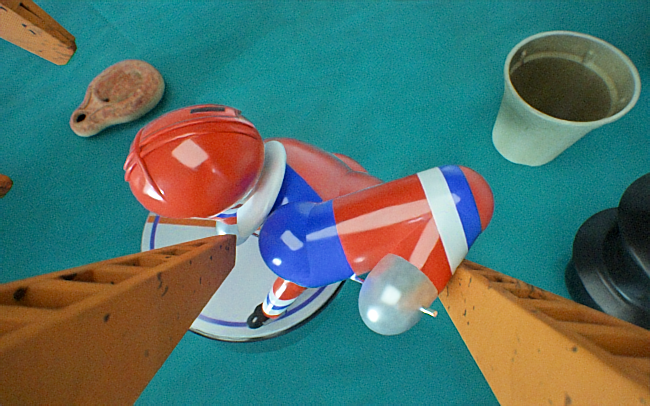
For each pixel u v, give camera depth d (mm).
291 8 454
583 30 386
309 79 399
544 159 309
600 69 279
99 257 332
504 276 82
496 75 373
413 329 276
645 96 343
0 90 447
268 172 106
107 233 342
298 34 432
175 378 280
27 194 373
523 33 394
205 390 274
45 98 432
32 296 51
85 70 446
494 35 397
